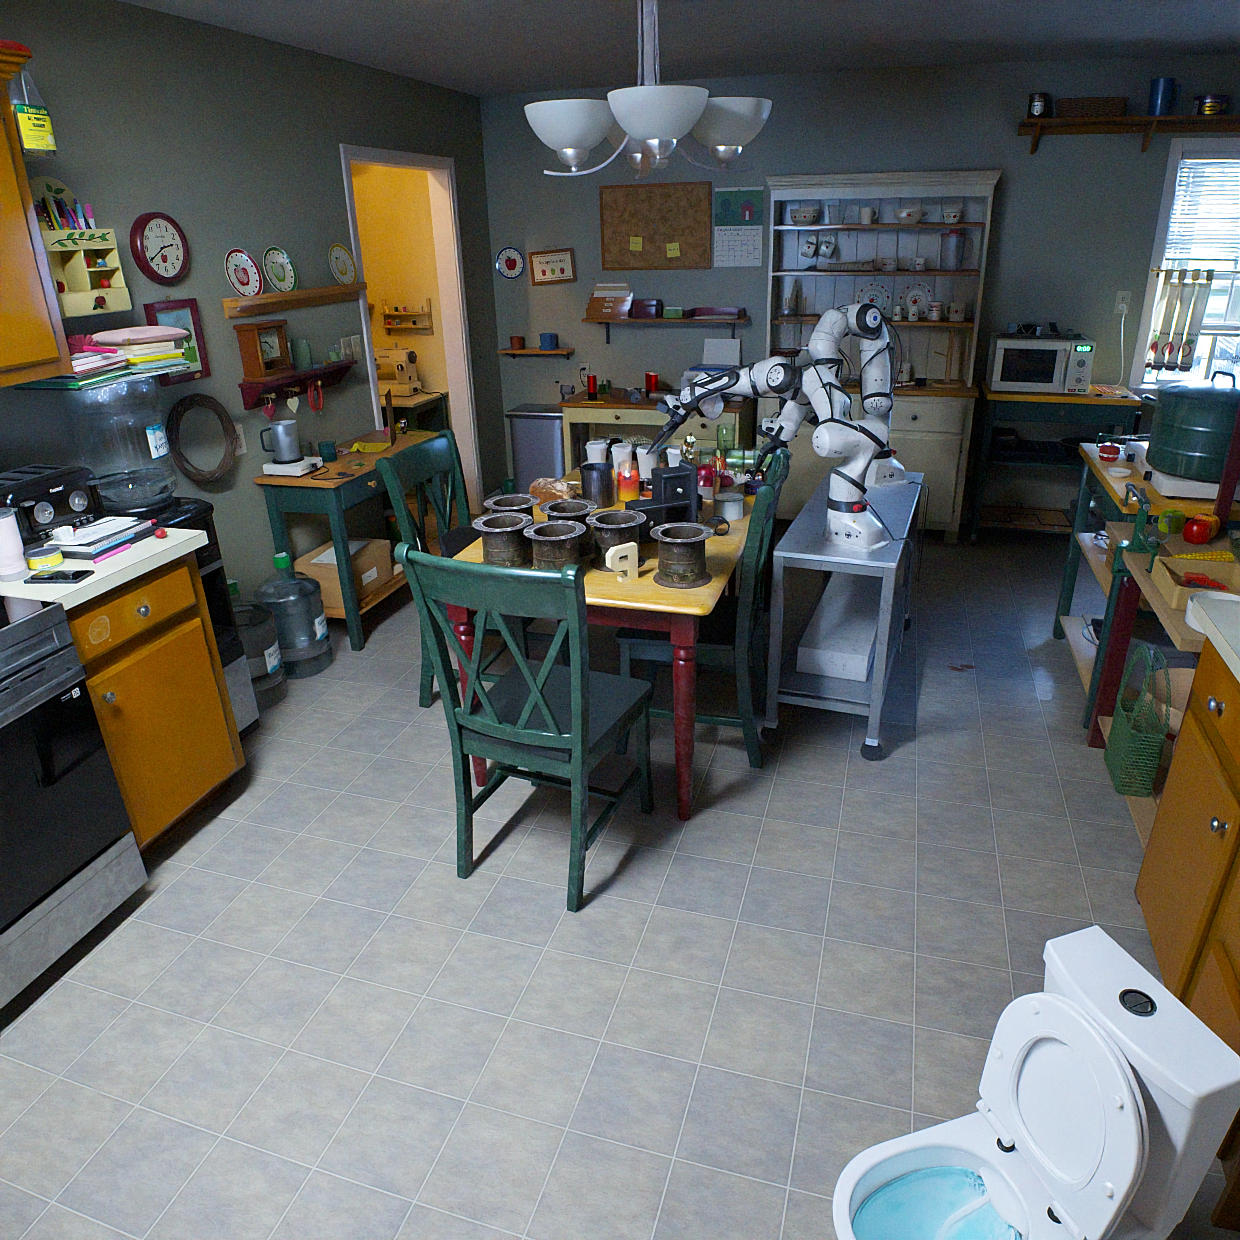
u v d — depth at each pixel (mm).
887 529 2833
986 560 4670
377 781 2919
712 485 3204
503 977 2129
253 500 3631
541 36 3589
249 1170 1676
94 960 2193
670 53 4018
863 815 2681
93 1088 1845
